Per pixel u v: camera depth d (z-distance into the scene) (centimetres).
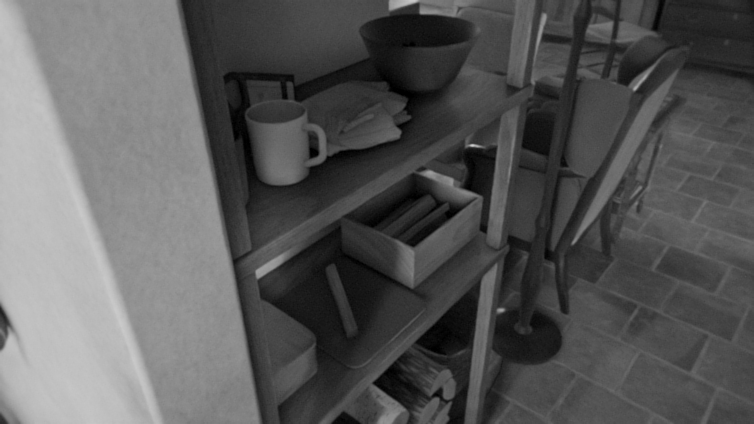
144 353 50.9
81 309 54.2
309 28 106.1
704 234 277.1
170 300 51.0
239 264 62.8
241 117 88.8
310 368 95.8
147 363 51.6
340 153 84.2
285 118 78.8
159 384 53.7
